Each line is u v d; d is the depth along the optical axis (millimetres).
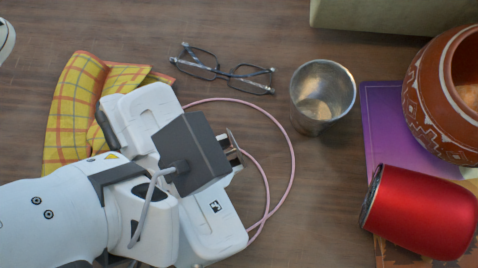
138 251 501
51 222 455
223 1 782
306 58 758
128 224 495
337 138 725
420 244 616
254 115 733
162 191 494
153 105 595
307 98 739
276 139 723
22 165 709
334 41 766
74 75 706
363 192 704
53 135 706
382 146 719
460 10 659
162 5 779
